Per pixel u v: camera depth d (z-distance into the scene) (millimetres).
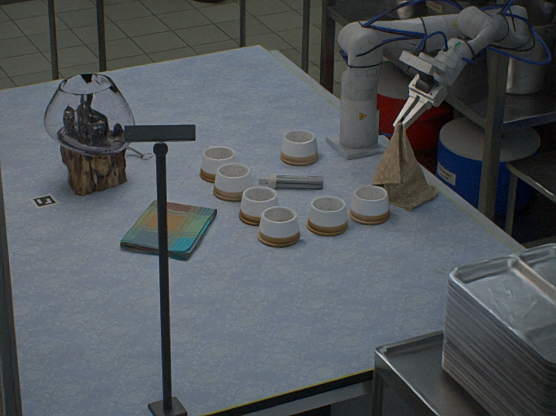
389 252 3571
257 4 7075
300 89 4363
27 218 3690
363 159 3985
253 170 3923
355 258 3545
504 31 3842
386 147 3733
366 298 3394
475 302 2857
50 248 3567
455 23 3938
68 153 3760
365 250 3577
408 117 3687
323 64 5526
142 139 2691
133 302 3368
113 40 6681
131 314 3325
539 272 2975
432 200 3795
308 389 3101
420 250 3580
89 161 3753
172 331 3269
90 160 3750
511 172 4632
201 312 3336
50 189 3820
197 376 3126
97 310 3338
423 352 3105
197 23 6864
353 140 3988
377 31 3929
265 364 3166
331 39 5478
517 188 4972
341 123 3995
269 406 3076
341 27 6844
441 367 3060
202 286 3429
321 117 4203
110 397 3059
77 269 3487
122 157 3797
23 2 7060
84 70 6396
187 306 3356
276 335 3261
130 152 3982
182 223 3651
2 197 2580
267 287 3429
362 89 3913
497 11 3978
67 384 3096
